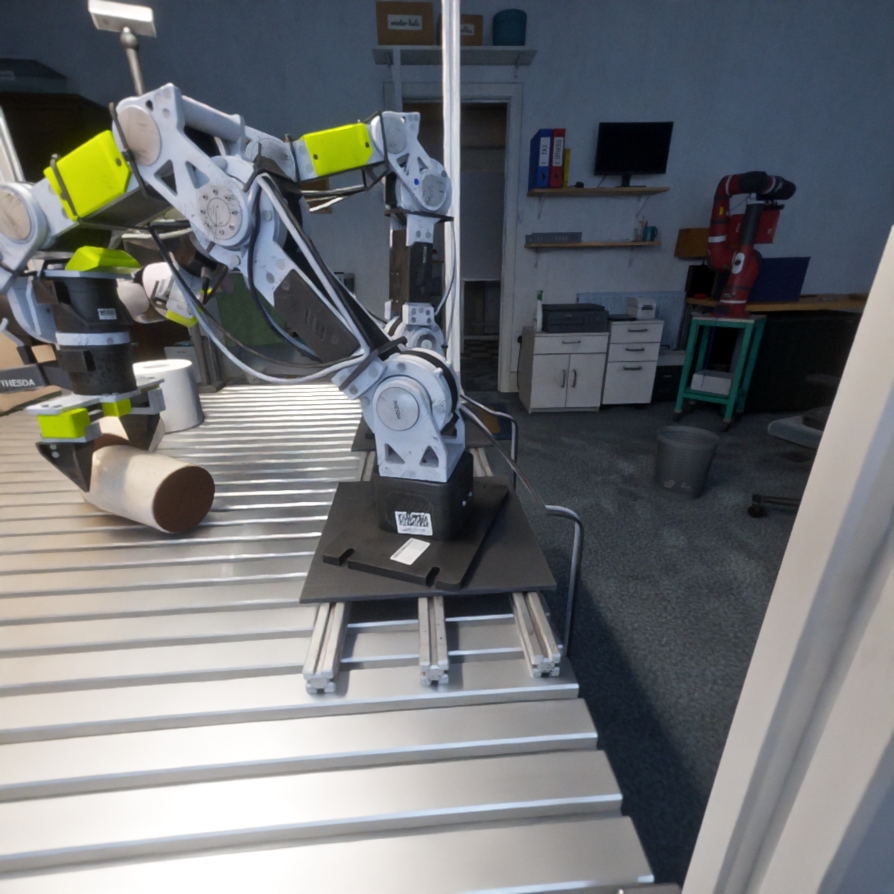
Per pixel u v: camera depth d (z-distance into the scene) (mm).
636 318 3022
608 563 1633
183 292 454
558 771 260
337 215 3276
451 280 641
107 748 276
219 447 730
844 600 86
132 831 236
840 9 2978
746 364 3040
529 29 2936
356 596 358
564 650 535
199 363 1027
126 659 337
